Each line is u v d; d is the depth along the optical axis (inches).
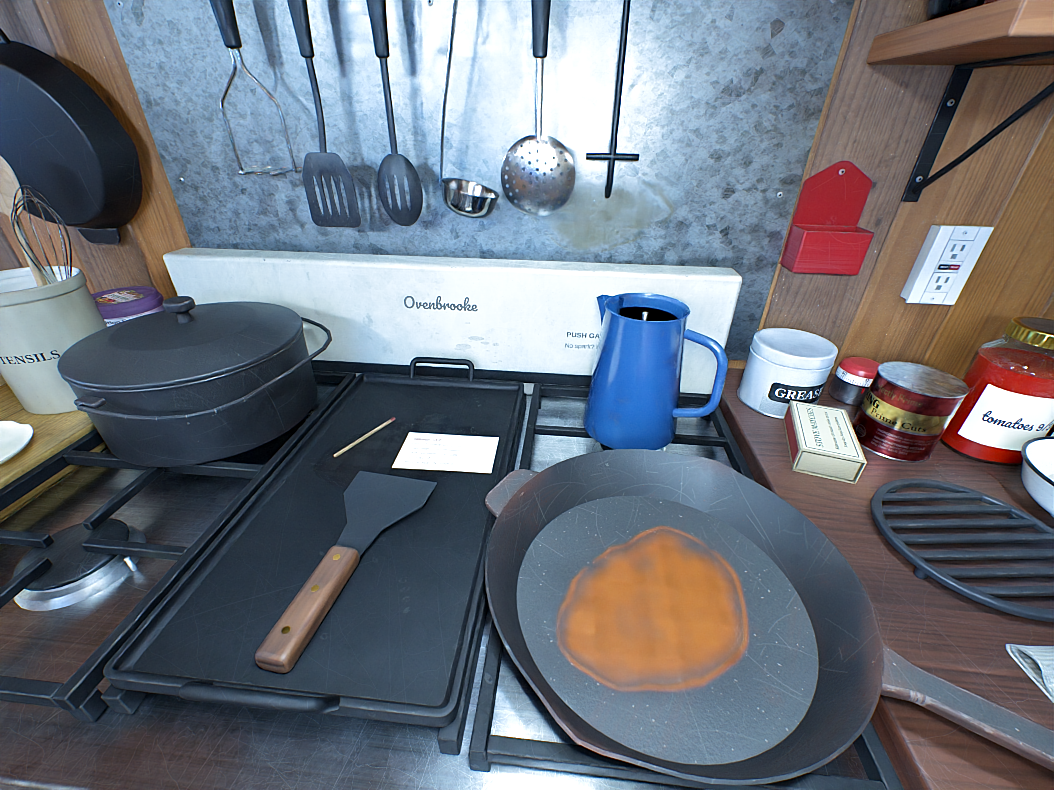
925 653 14.99
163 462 22.15
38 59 25.25
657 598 16.35
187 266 29.09
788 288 29.36
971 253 26.35
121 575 18.96
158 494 23.12
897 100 23.87
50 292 24.07
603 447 25.39
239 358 21.85
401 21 24.05
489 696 13.73
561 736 14.23
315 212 26.81
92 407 19.90
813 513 20.32
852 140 24.96
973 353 30.35
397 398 28.57
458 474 22.53
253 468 22.51
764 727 12.91
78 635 16.82
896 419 22.81
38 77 24.92
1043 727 11.35
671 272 26.63
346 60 25.18
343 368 31.77
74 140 26.29
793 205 26.68
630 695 13.60
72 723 14.39
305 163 25.33
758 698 13.56
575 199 27.65
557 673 14.11
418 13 23.80
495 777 13.33
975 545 18.87
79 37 26.06
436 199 28.47
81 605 17.85
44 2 25.36
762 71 23.63
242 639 15.31
